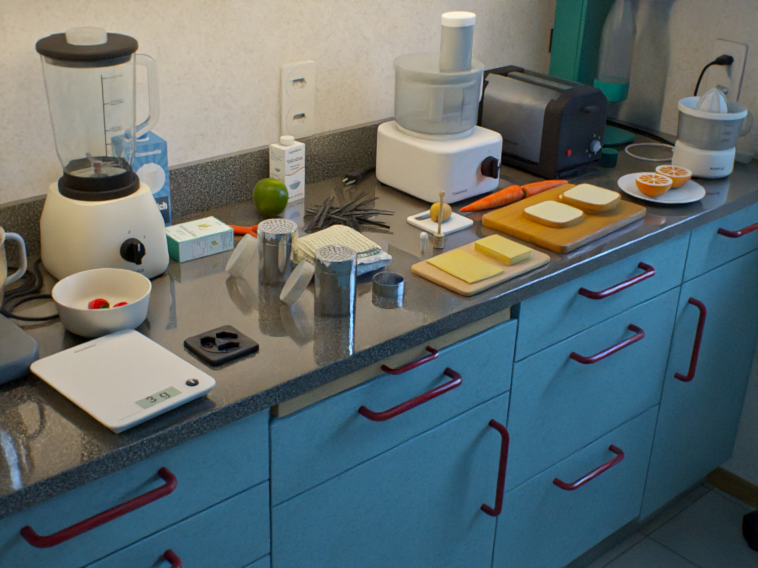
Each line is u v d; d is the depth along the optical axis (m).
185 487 1.408
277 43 2.025
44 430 1.312
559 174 2.245
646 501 2.462
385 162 2.147
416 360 1.672
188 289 1.699
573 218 1.973
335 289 1.606
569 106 2.186
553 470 2.097
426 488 1.807
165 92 1.890
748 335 2.534
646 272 1.998
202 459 1.412
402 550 1.823
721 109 2.259
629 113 2.694
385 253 1.791
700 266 2.229
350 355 1.519
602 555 2.518
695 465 2.589
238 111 2.017
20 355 1.411
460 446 1.835
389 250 1.876
